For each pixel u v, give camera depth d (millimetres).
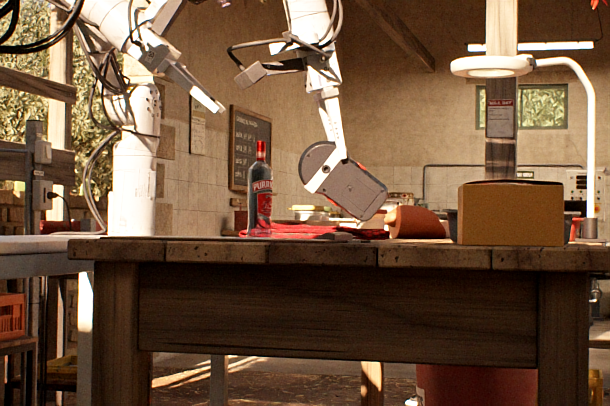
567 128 12051
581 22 11983
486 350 1377
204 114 8024
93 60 2290
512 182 1495
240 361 7346
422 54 11423
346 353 1421
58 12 5643
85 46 2271
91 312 2538
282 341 1443
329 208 2475
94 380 1491
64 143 5623
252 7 9203
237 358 7513
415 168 12385
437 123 12342
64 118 5623
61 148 5616
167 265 1486
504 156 6526
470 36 12277
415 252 1357
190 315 1475
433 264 1351
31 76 5238
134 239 1483
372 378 3297
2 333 4108
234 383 6315
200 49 7970
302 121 10862
